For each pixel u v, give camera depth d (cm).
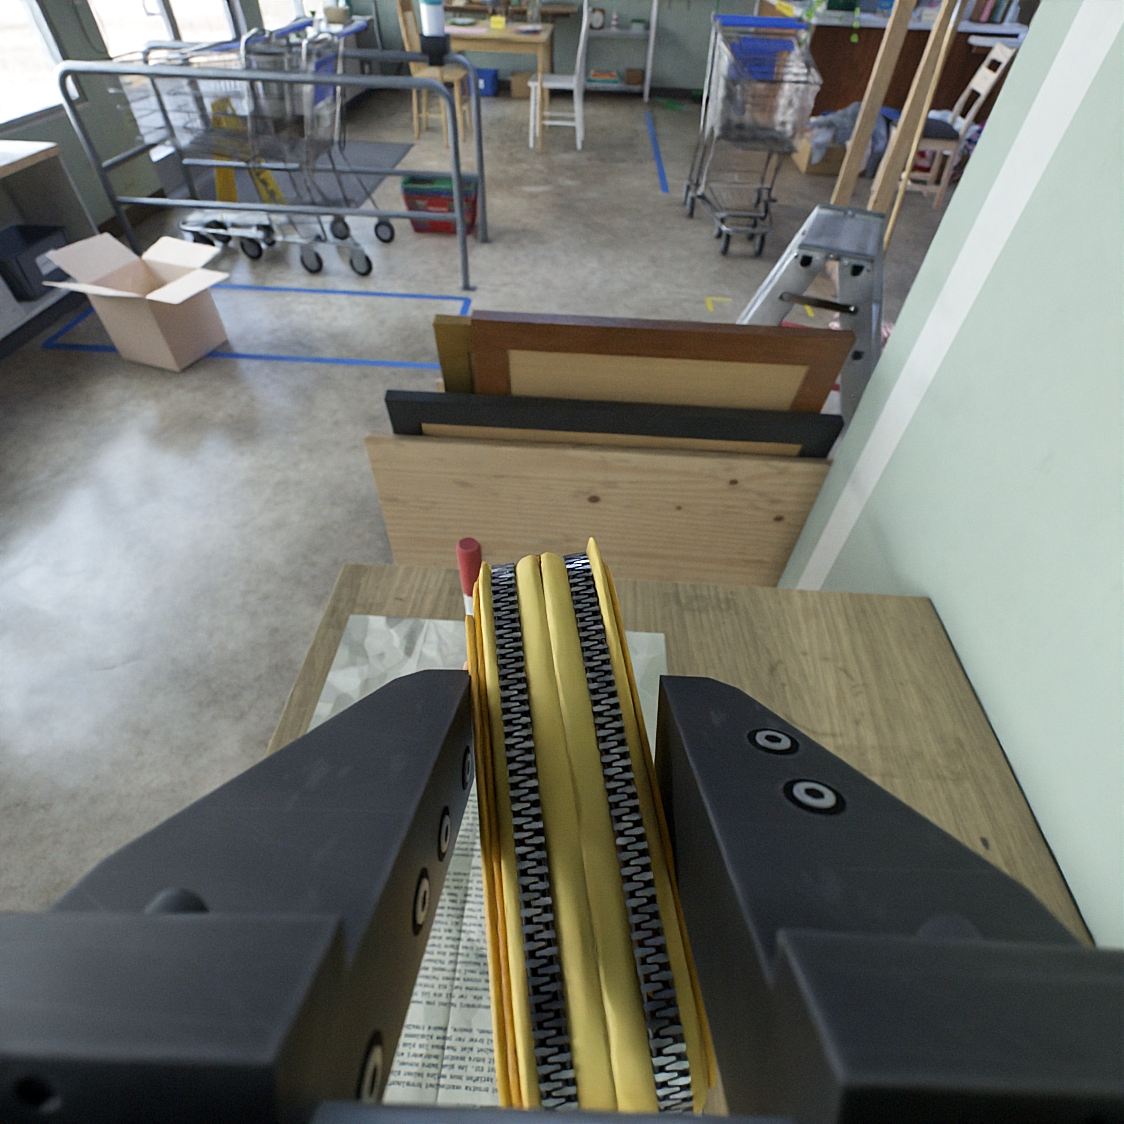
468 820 43.7
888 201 295.7
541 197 427.3
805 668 53.6
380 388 249.4
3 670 153.6
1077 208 44.6
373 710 10.6
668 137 560.1
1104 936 39.1
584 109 633.0
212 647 160.1
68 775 135.7
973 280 56.1
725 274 342.2
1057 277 46.1
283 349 269.1
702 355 76.2
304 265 322.2
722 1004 7.0
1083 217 44.0
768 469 86.8
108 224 345.4
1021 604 47.9
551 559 13.4
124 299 234.2
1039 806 45.0
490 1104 33.3
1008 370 50.8
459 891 40.5
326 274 325.9
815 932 5.2
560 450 86.4
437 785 9.2
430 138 531.4
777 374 78.3
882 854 7.2
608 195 435.1
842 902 6.5
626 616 57.0
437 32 292.0
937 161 442.3
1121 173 41.0
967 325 56.6
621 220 399.2
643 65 666.8
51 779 135.0
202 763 138.4
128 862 6.9
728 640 55.5
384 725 10.0
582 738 11.0
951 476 57.8
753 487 89.4
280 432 226.4
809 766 9.1
